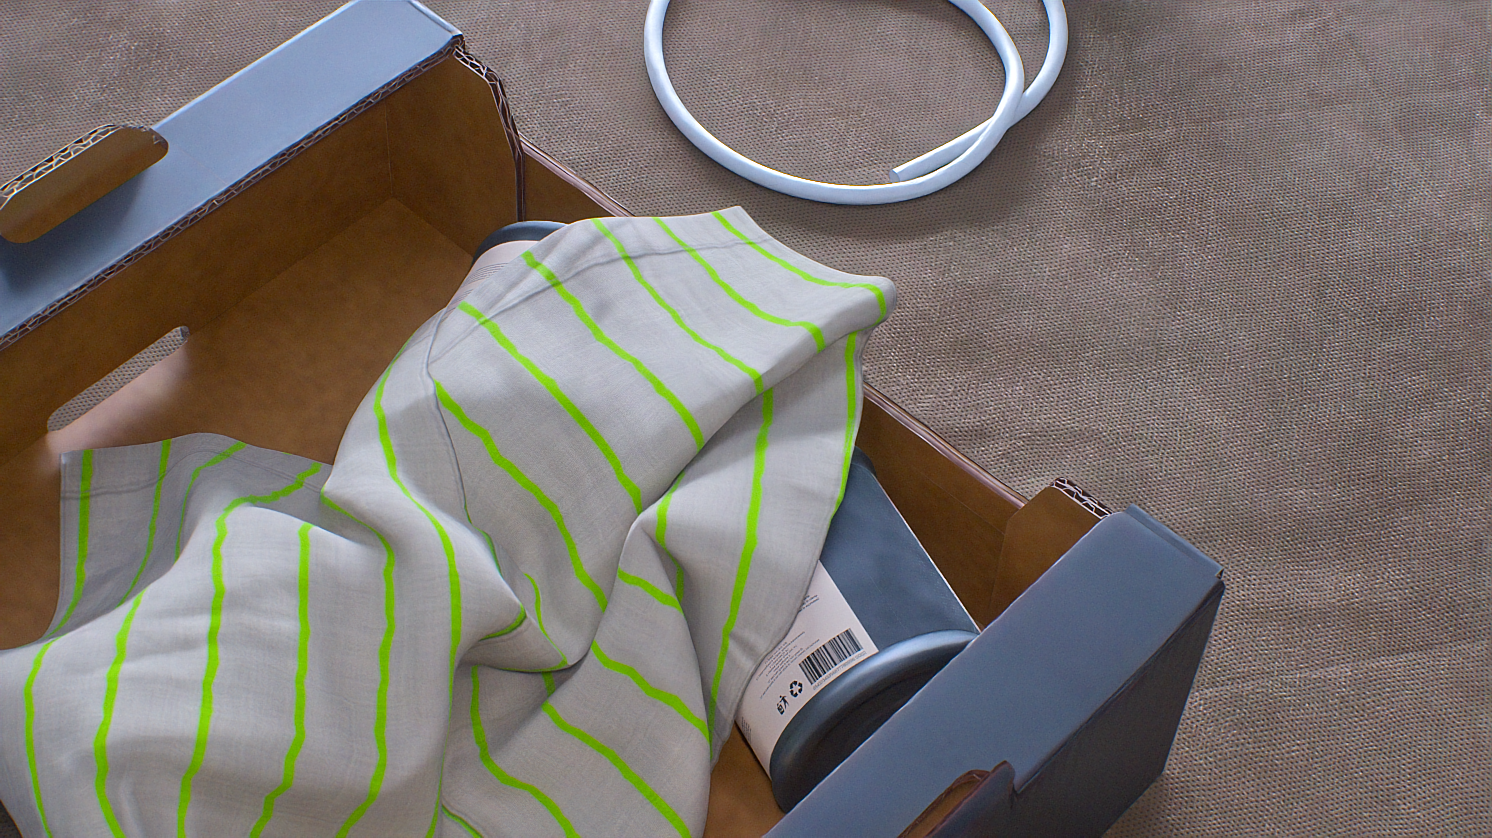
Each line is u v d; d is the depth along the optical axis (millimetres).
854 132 1107
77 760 777
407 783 820
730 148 1097
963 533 915
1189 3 1171
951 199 1085
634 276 922
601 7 1149
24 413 957
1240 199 1094
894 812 764
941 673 796
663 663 848
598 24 1142
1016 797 772
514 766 870
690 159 1092
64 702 792
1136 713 828
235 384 994
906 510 933
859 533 859
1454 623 960
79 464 963
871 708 839
